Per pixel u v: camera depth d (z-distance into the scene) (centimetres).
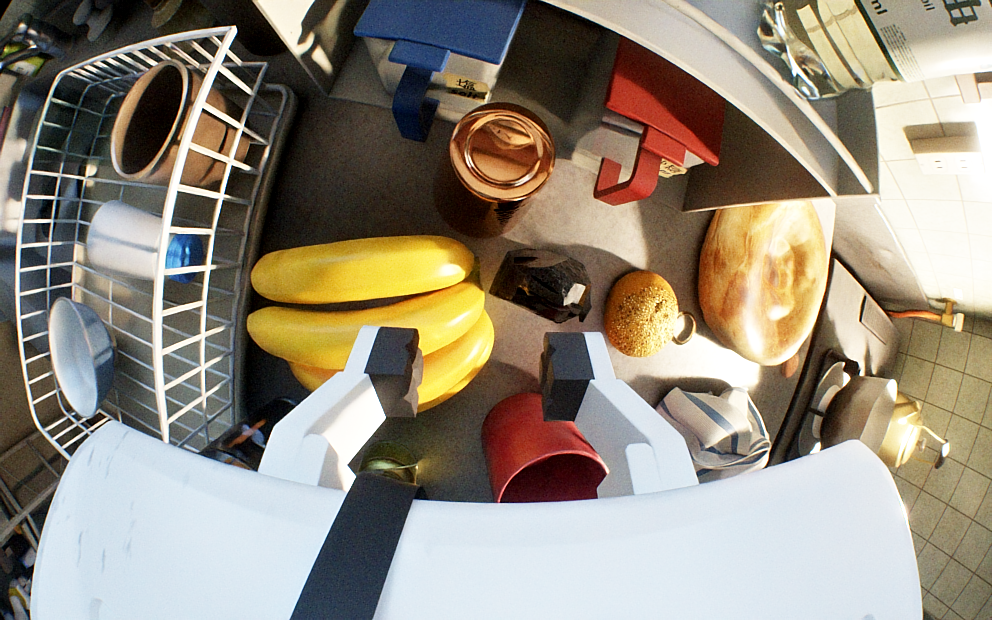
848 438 30.8
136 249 13.8
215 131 14.1
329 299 17.3
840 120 11.9
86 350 15.5
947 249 22.0
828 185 12.5
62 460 49.4
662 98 16.8
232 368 21.6
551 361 7.7
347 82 21.2
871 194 10.4
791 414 38.9
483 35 14.4
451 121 23.6
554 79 24.3
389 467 24.5
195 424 23.2
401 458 25.9
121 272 13.9
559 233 27.3
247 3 11.8
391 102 22.3
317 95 21.4
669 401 30.5
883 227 30.6
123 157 10.1
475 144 15.2
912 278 36.0
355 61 20.9
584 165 26.1
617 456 7.2
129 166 10.7
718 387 33.8
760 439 29.9
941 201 16.8
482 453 29.6
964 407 26.1
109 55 6.4
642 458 5.7
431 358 20.8
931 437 34.1
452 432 28.6
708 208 24.8
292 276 16.6
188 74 10.0
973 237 14.7
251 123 20.2
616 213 27.9
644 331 26.4
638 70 16.2
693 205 26.7
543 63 23.8
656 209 28.6
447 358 21.0
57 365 11.6
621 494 5.8
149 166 10.3
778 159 17.4
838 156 12.4
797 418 39.3
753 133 19.8
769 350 30.3
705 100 17.3
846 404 33.3
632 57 16.0
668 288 27.3
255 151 20.8
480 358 25.1
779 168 17.3
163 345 21.3
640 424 6.3
